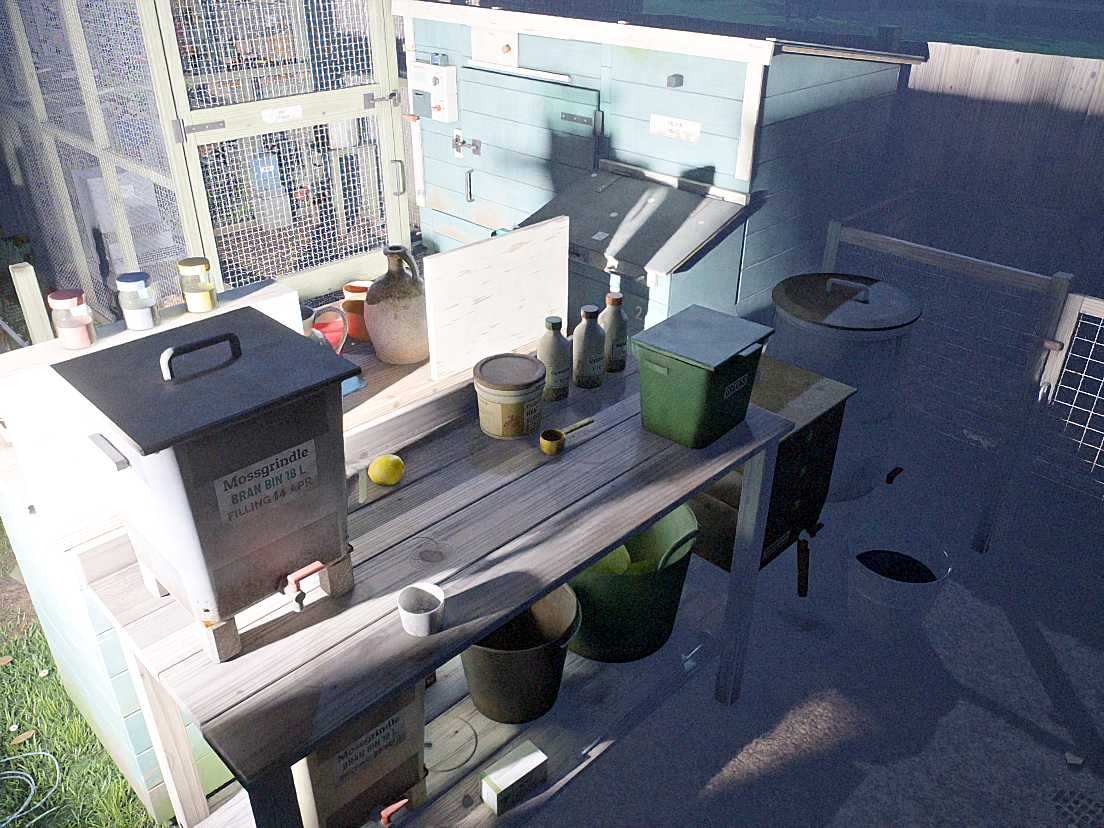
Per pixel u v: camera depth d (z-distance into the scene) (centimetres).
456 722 193.9
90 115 356.7
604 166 308.5
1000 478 273.8
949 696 236.2
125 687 177.3
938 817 205.2
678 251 262.0
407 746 162.9
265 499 123.3
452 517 162.0
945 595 270.7
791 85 270.0
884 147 329.3
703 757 219.4
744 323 185.9
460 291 202.9
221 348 129.4
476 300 207.5
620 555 207.2
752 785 212.3
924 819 204.5
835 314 247.4
